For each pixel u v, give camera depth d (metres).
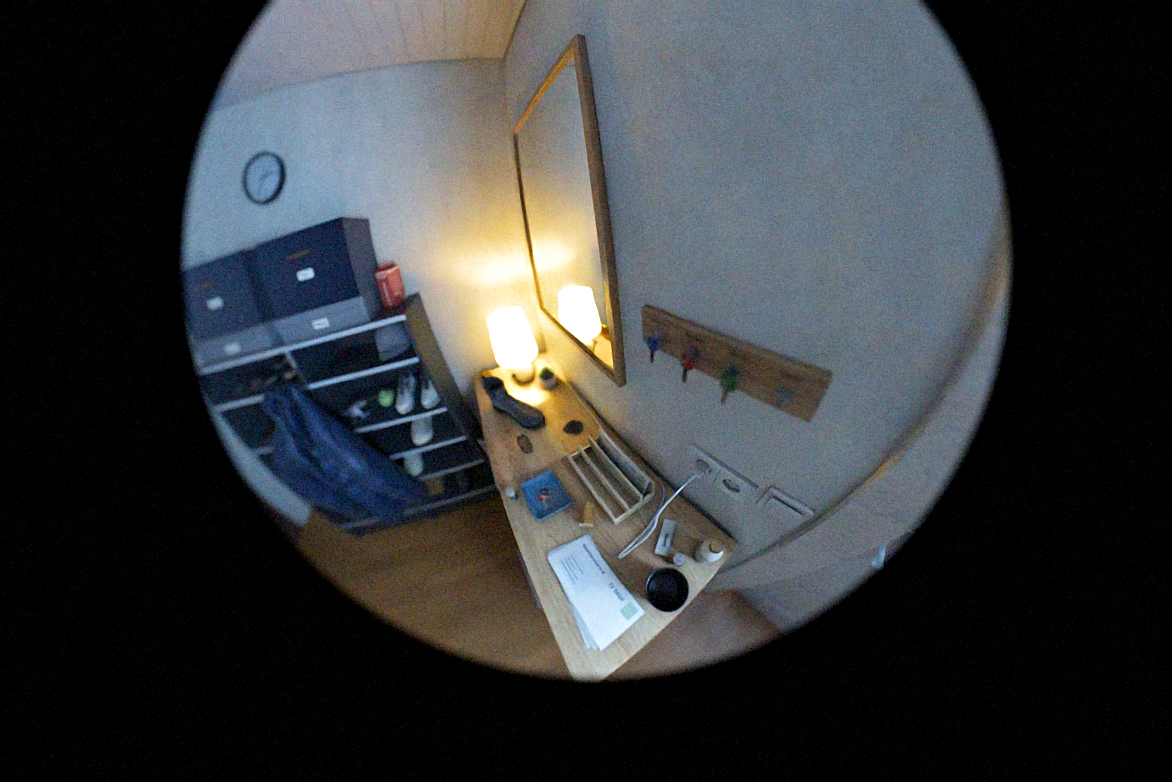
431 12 0.407
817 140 0.121
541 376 0.877
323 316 0.418
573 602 0.148
